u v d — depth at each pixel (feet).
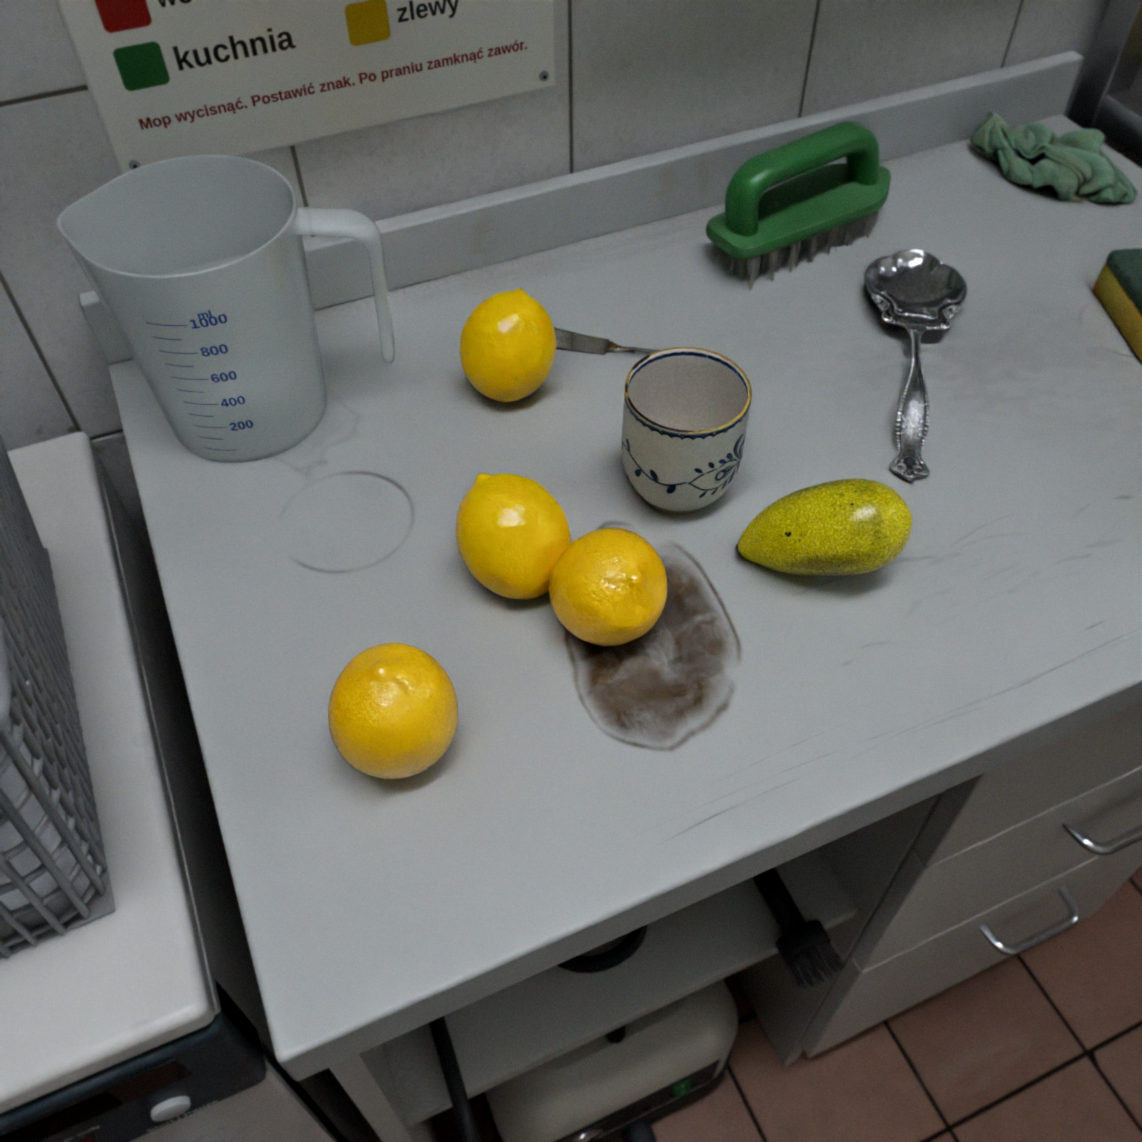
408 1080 2.645
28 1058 1.519
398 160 2.379
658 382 2.004
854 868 2.847
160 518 2.053
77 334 2.361
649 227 2.673
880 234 2.645
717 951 2.843
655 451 1.874
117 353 2.332
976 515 2.040
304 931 1.534
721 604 1.906
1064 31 2.917
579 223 2.594
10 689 1.236
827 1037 3.622
